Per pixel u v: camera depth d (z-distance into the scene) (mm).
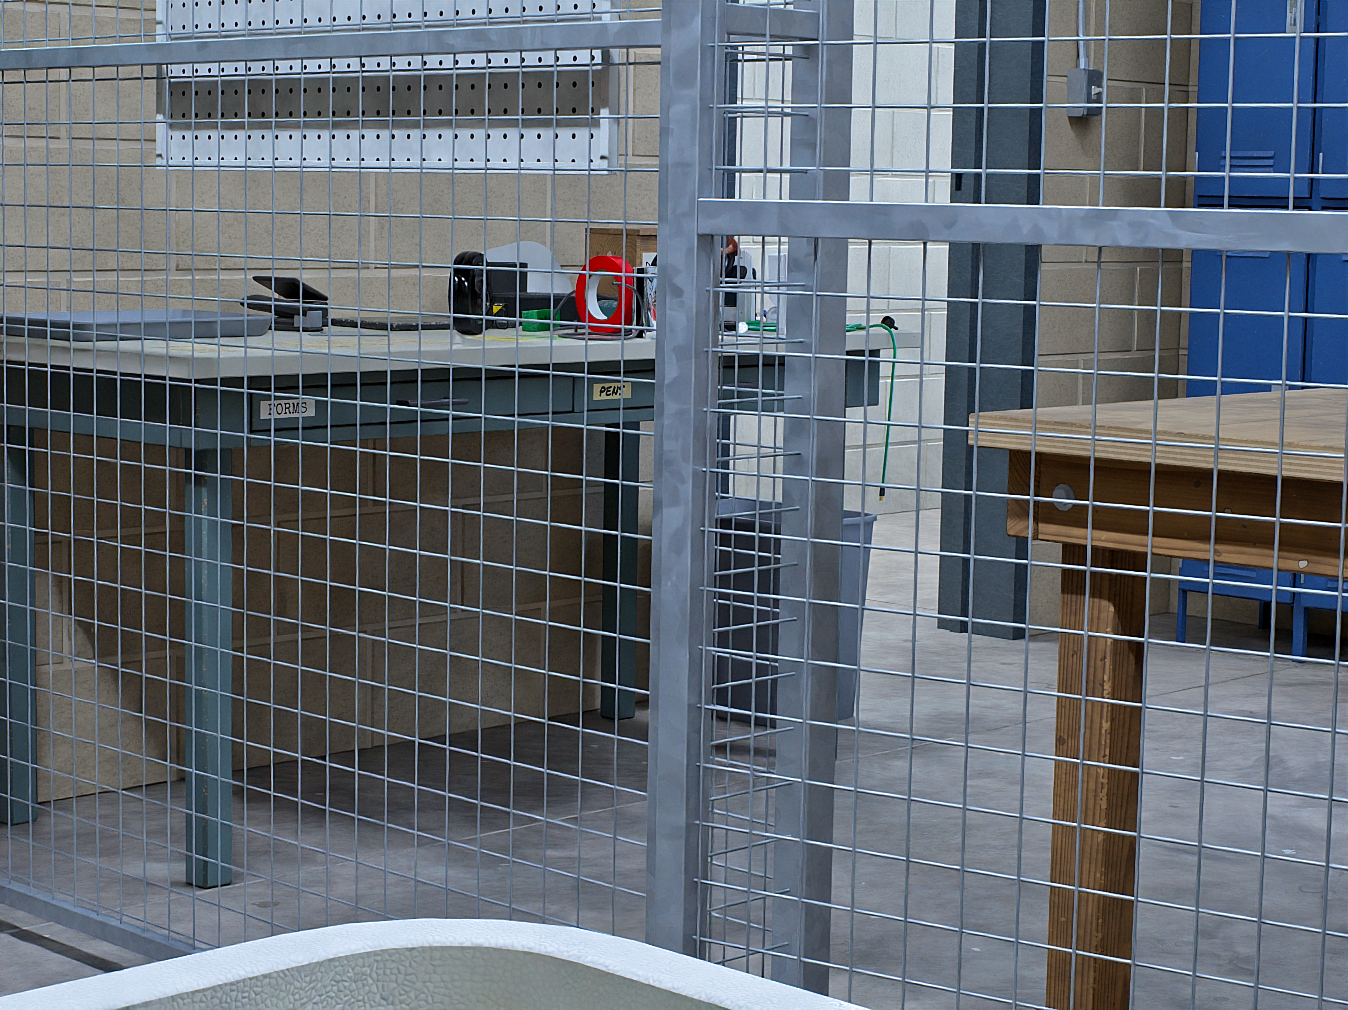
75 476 4203
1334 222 1913
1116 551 2591
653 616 2330
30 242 4107
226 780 3101
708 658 2333
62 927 3515
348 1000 372
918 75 8197
